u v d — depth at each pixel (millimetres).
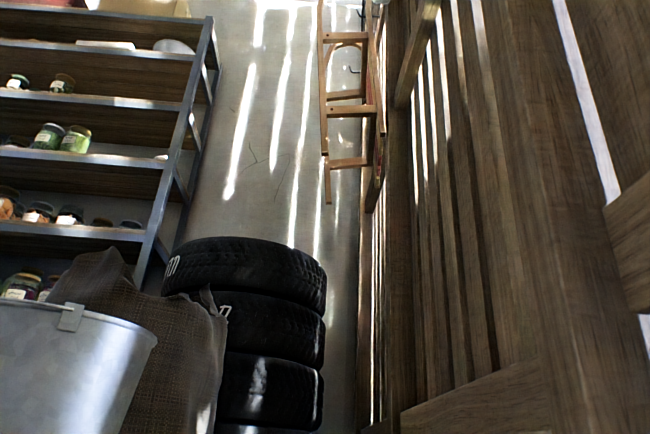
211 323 1014
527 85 487
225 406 1187
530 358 462
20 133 2251
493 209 689
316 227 2120
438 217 995
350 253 2064
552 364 384
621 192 414
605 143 460
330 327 1898
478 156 772
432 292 1011
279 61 2624
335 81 2568
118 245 1791
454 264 853
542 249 415
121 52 2124
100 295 896
